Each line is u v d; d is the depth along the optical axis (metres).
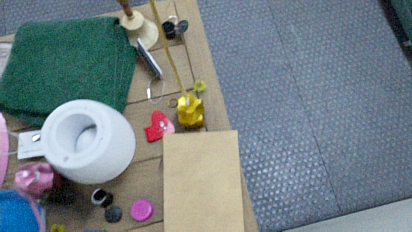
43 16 1.739
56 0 1.767
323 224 1.084
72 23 0.637
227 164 0.585
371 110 1.544
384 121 1.527
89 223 0.566
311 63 1.622
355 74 1.599
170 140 0.597
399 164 1.468
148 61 0.621
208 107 0.622
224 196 0.569
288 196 1.440
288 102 1.566
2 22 1.735
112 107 0.600
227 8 1.725
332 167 1.472
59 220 0.569
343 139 1.507
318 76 1.601
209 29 1.691
